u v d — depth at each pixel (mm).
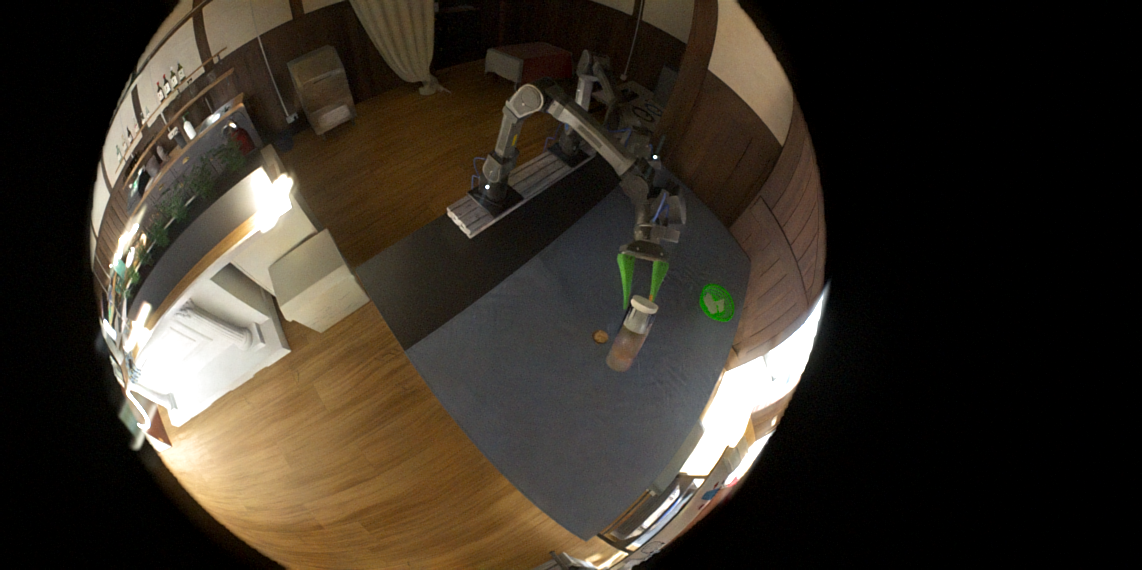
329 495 891
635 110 1552
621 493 368
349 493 923
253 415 1116
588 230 831
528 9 2918
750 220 738
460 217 827
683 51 1590
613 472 418
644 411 504
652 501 646
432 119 2670
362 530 759
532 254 789
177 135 1256
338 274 1249
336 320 1492
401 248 810
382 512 868
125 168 832
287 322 1504
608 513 333
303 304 1170
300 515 731
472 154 2322
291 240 1314
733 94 546
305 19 1741
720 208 941
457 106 2818
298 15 1646
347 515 819
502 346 644
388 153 2370
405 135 2521
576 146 922
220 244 749
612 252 783
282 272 1242
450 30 3398
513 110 536
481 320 684
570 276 744
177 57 810
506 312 693
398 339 659
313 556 440
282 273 1239
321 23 1902
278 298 1160
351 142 2512
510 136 617
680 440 415
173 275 609
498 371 609
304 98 2044
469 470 1050
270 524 553
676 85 828
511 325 673
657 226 402
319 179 2227
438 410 1247
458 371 613
